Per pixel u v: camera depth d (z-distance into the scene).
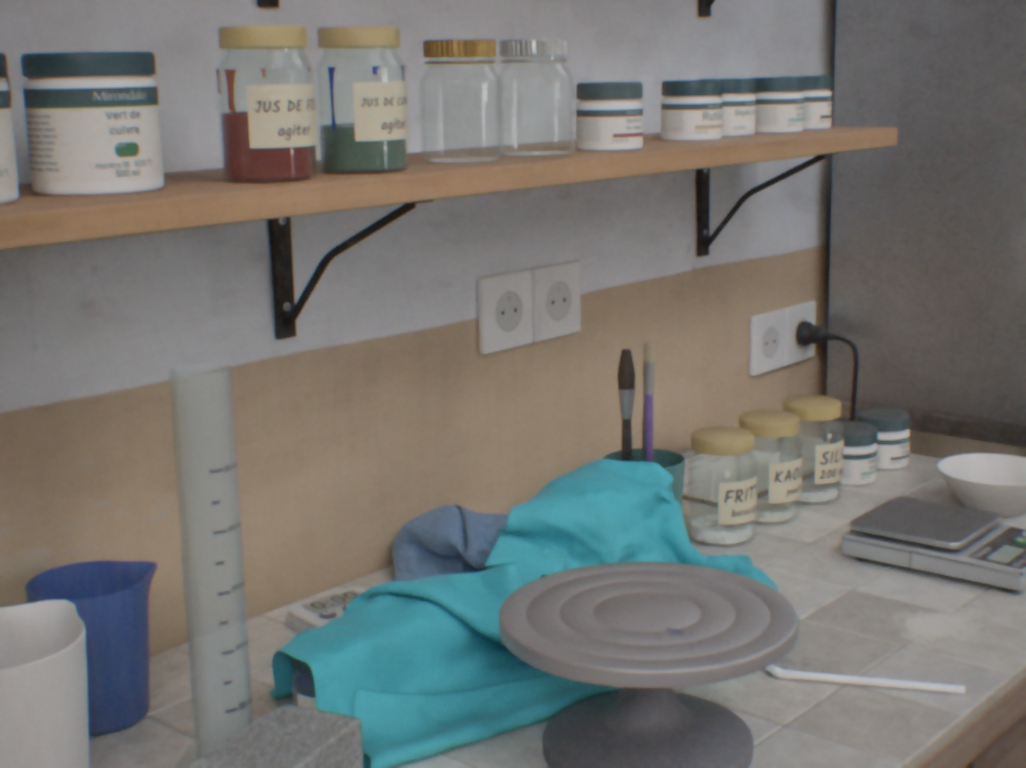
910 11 1.969
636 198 1.781
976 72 1.925
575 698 1.166
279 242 1.353
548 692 1.186
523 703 1.171
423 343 1.526
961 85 1.941
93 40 1.188
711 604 1.095
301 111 1.113
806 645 1.298
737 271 1.976
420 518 1.494
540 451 1.698
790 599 1.409
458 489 1.596
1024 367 1.951
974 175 1.950
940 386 2.034
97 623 1.120
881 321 2.075
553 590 1.130
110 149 1.024
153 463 1.284
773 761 1.085
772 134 1.699
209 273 1.305
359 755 1.016
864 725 1.141
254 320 1.351
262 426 1.374
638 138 1.443
